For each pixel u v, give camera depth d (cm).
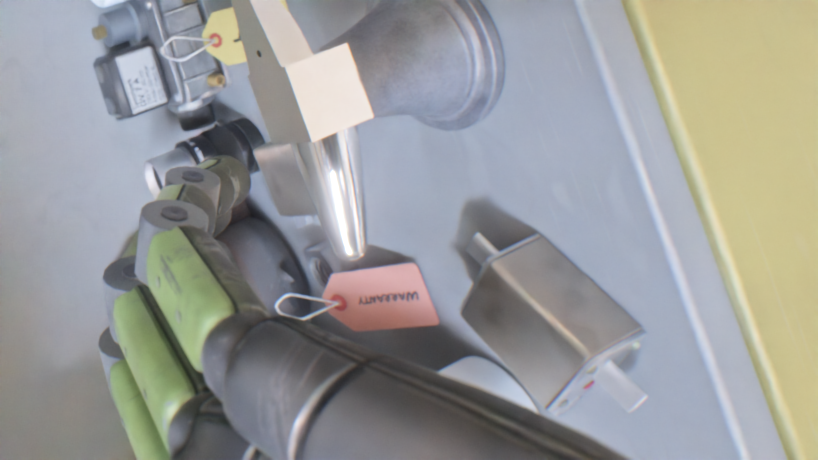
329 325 52.4
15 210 57.1
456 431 9.8
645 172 27.8
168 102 54.3
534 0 29.5
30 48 58.7
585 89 28.7
